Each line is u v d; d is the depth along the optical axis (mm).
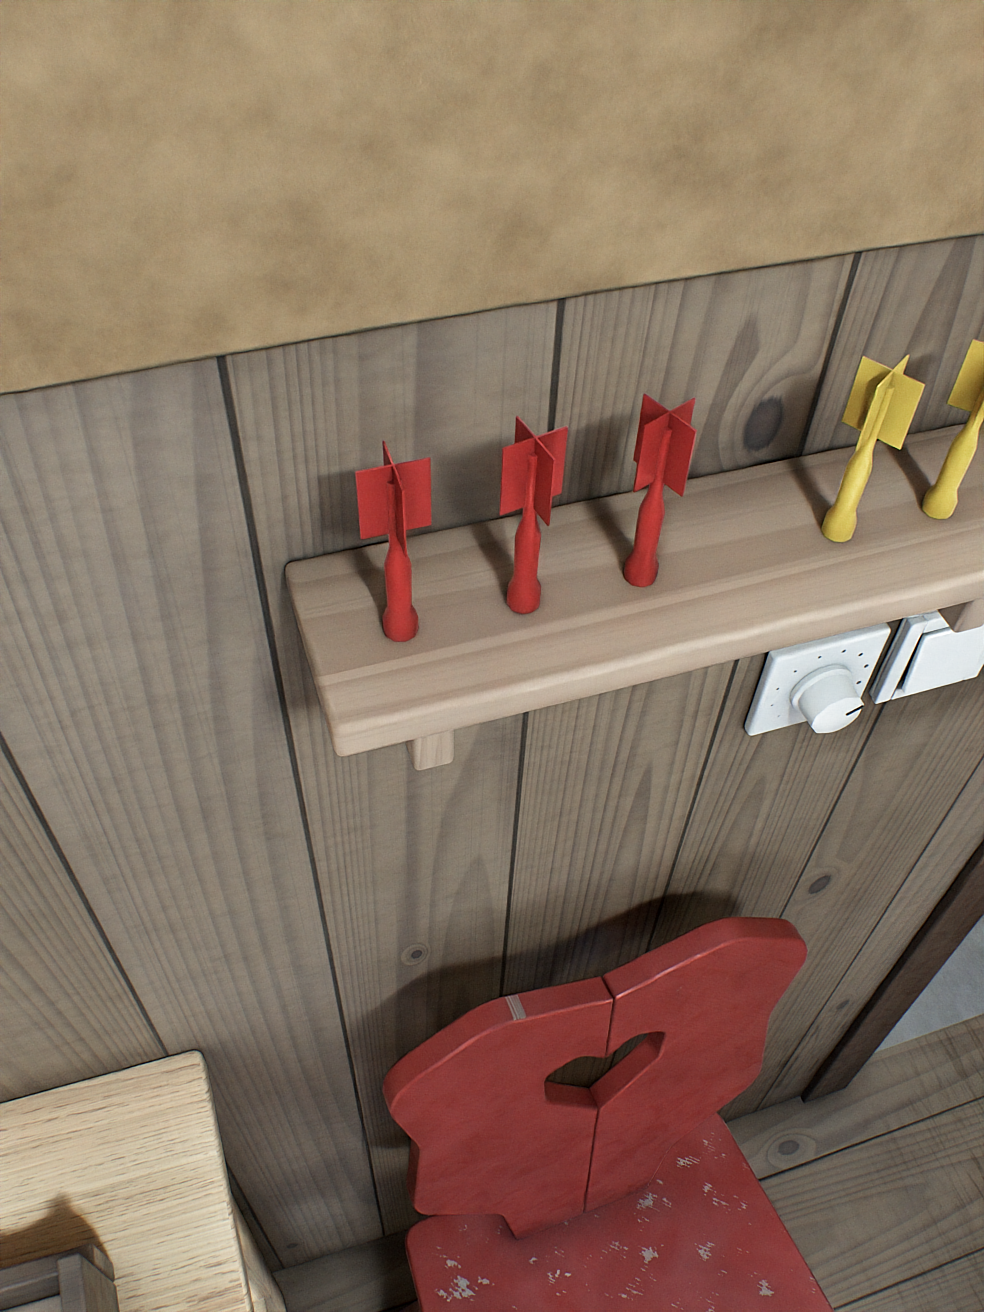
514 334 467
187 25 327
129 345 400
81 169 349
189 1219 806
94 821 625
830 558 532
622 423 524
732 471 567
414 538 531
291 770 647
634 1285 1079
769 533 540
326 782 667
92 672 538
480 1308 1063
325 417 469
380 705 472
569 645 494
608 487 553
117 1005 793
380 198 388
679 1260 1094
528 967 967
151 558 496
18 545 468
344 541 526
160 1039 854
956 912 1190
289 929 786
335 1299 1466
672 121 400
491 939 901
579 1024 818
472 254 416
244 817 667
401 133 373
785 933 857
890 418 486
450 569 520
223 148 358
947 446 584
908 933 1230
